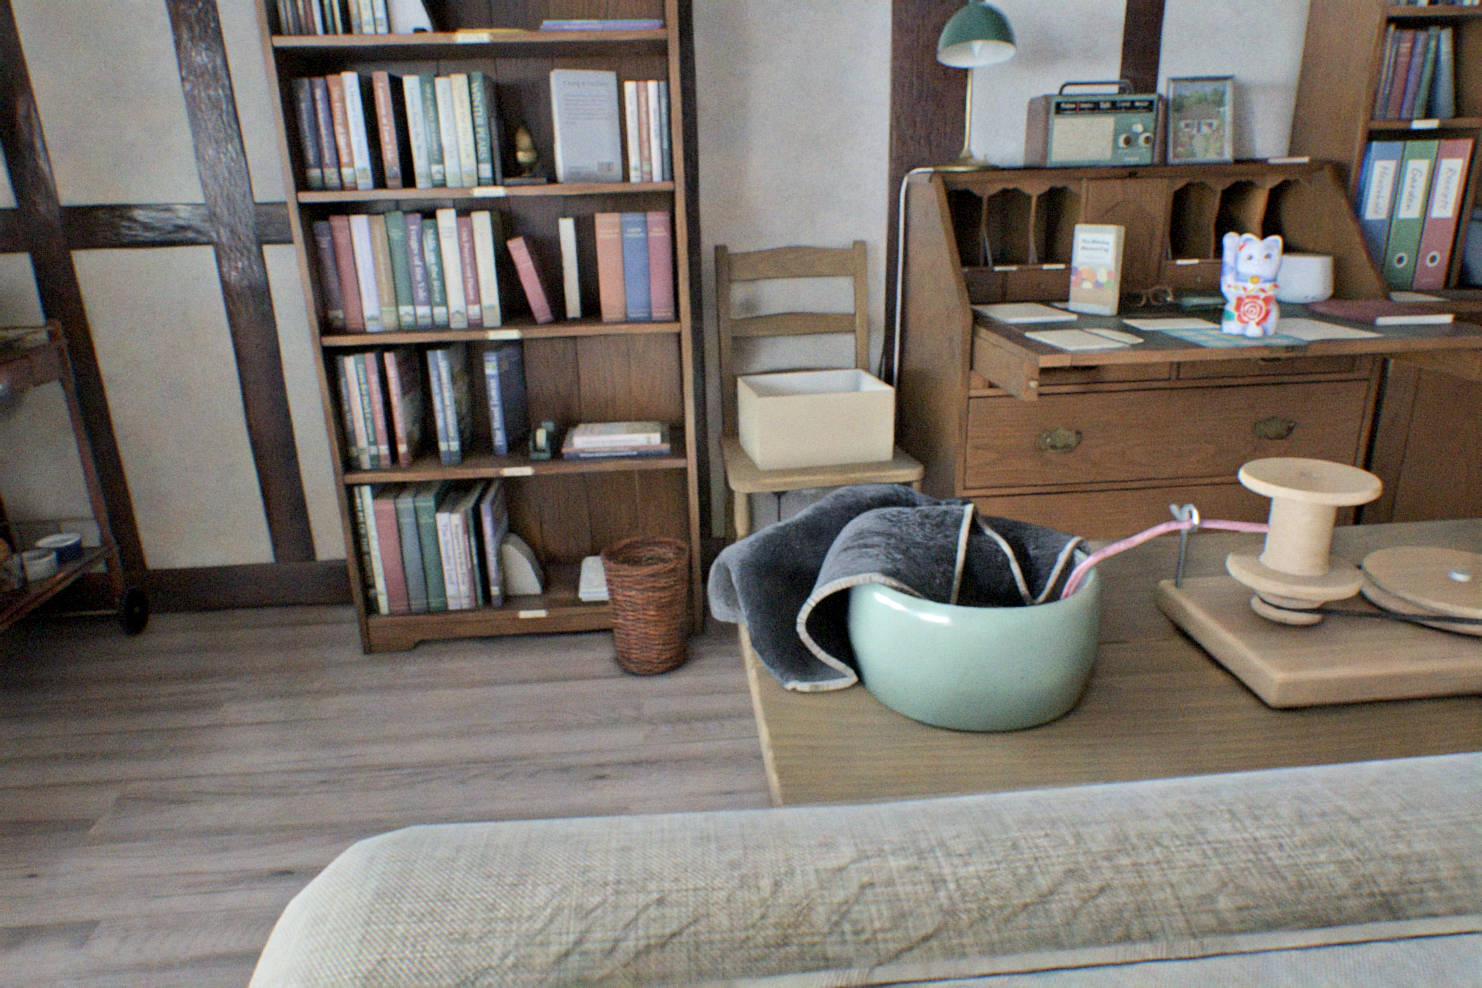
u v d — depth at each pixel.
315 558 2.567
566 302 2.390
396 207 2.288
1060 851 0.317
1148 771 0.483
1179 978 0.235
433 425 2.459
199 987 1.376
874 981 0.239
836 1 2.249
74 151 2.216
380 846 0.325
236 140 2.232
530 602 2.373
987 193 2.198
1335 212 2.182
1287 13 2.340
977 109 2.351
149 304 2.334
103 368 2.372
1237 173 2.217
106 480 2.455
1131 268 2.274
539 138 2.266
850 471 2.100
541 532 2.577
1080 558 0.558
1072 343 1.720
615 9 2.194
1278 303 2.145
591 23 1.983
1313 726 0.517
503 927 0.289
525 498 2.540
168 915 1.514
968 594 0.562
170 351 2.373
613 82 2.141
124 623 2.406
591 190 2.042
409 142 2.161
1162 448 2.112
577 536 2.585
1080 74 2.345
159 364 2.380
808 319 2.395
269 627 2.489
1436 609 0.555
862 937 0.290
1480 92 2.202
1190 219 2.357
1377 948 0.244
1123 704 0.543
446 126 2.041
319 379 2.115
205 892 1.561
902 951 0.288
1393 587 0.573
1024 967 0.242
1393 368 2.143
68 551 2.308
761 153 2.341
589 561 2.533
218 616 2.561
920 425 2.357
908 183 2.352
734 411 2.406
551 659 2.283
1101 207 2.227
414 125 2.039
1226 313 1.779
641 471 2.543
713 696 2.102
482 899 0.298
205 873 1.604
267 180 2.269
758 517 2.638
